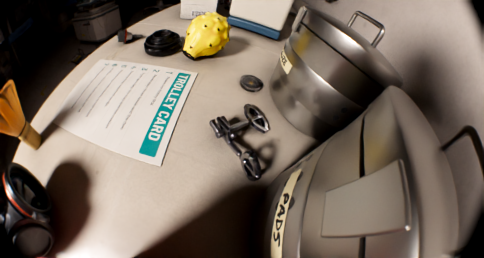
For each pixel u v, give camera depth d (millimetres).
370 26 242
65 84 139
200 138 158
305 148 183
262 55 299
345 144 59
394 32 168
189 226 105
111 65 185
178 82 196
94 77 163
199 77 213
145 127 146
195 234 102
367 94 118
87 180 93
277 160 164
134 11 2507
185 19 344
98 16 1185
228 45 292
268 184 145
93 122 127
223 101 196
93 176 98
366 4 245
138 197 106
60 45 1343
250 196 134
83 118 124
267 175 151
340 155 57
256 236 95
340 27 107
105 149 118
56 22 1180
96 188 93
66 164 89
